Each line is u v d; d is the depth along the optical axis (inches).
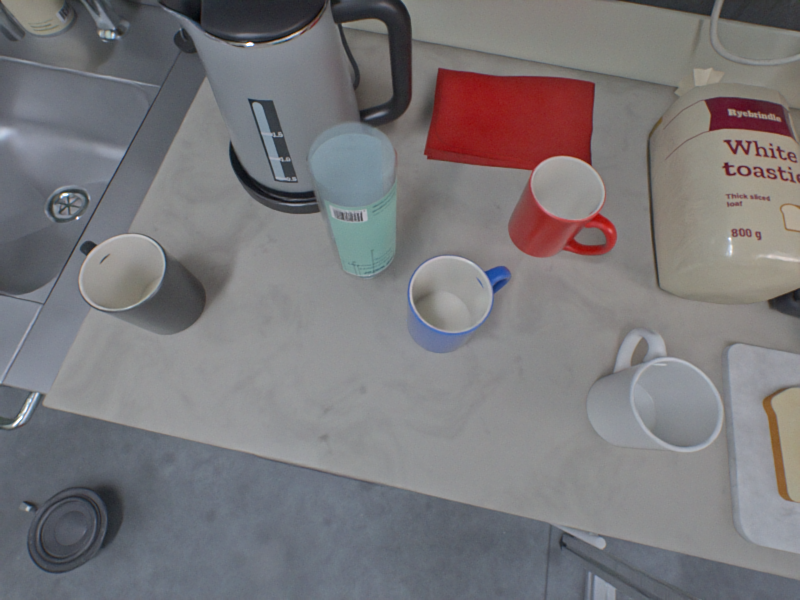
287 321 18.59
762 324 19.18
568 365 18.27
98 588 44.39
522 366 18.19
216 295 18.91
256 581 45.01
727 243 15.70
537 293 19.39
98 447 49.12
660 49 22.15
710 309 19.36
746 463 16.68
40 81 25.38
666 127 19.81
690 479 16.82
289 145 16.81
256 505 47.51
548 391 17.86
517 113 22.23
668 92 23.85
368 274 16.47
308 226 20.24
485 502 16.32
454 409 17.49
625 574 34.03
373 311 18.86
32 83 25.70
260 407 17.30
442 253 19.95
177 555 45.62
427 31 23.98
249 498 47.73
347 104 17.30
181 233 19.92
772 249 15.32
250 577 45.12
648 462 16.99
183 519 46.82
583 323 18.95
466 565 46.07
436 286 18.43
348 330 18.53
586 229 20.63
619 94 23.69
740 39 20.87
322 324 18.59
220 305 18.75
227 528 46.64
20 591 44.10
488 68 24.08
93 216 20.97
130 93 24.69
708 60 22.16
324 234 20.12
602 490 16.58
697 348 18.70
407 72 17.21
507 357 18.31
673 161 18.76
